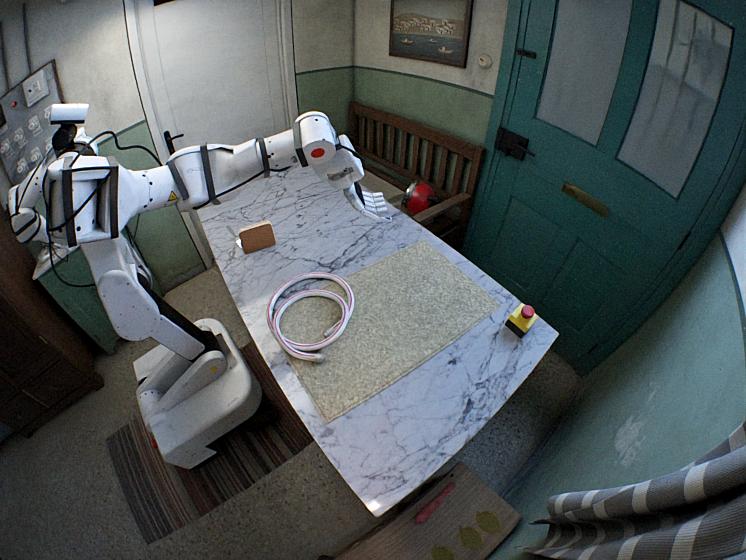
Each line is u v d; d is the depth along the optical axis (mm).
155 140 1169
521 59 900
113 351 1363
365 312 823
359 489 506
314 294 848
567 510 345
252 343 1547
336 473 1107
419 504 692
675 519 131
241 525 876
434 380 689
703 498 95
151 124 1096
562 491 599
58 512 509
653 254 836
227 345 1233
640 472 348
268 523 907
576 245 1168
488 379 688
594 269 1127
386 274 925
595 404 921
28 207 368
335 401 642
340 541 882
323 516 961
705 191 537
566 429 1017
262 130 1683
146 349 1444
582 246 1139
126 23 655
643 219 824
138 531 694
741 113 264
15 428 616
